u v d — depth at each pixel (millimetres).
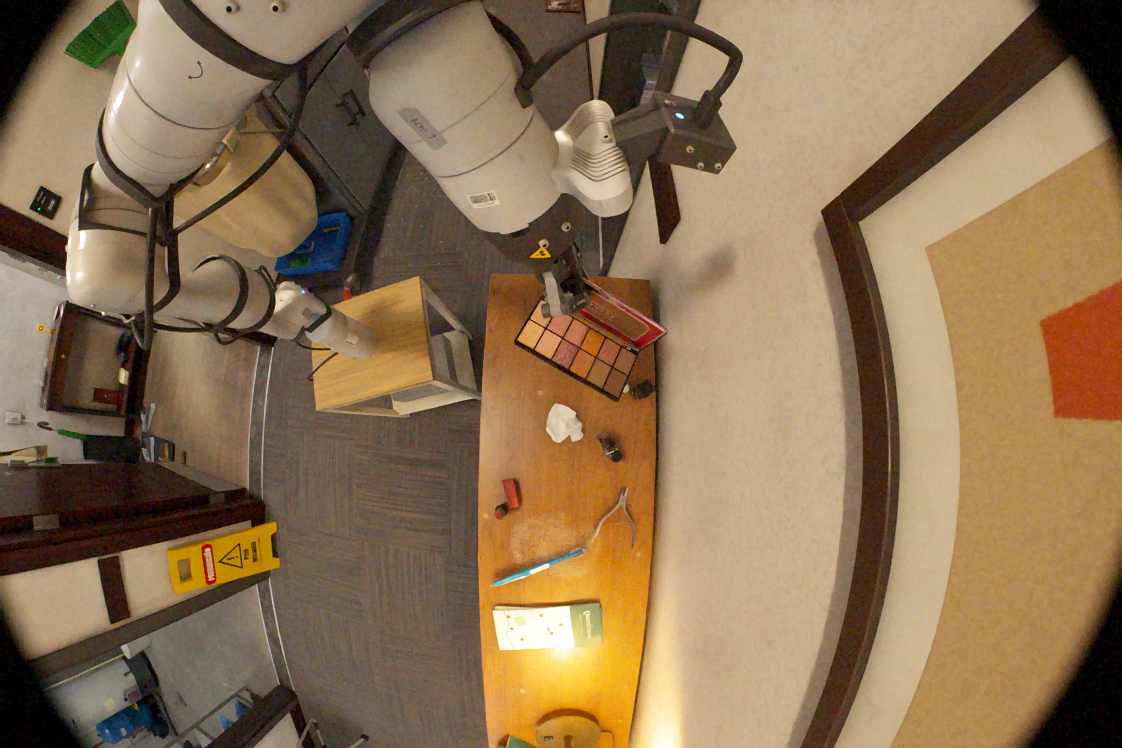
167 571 580
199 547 757
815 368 209
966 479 71
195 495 906
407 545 1248
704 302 423
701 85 344
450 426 1353
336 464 1307
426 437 1342
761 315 287
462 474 1316
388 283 1476
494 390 584
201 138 71
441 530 1267
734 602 274
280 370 1387
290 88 648
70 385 711
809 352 217
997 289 58
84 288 74
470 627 1178
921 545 88
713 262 390
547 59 97
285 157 772
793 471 227
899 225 112
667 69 423
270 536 1170
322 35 52
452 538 1261
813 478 200
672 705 339
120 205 87
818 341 206
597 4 1227
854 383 167
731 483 330
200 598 689
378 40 78
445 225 1538
